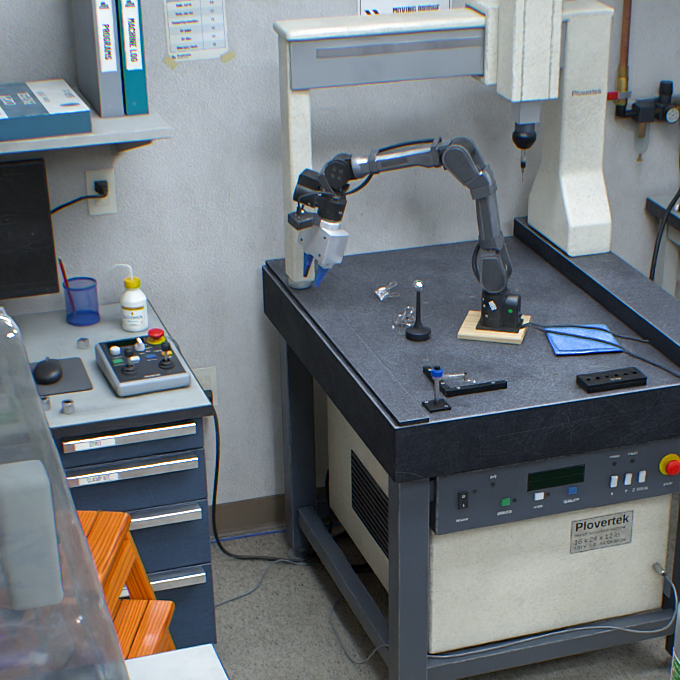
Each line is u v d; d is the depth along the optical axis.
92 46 3.506
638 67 4.325
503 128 4.269
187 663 2.474
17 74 3.762
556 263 4.083
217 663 2.475
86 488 3.582
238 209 4.112
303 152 3.744
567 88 3.885
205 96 3.945
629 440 3.515
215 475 4.248
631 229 4.555
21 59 3.749
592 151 3.988
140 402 3.567
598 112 3.944
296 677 3.947
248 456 4.458
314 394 4.441
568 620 3.826
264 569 4.389
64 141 3.426
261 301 4.255
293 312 3.882
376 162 3.581
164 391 3.619
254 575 4.361
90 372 3.705
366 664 3.999
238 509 4.522
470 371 3.536
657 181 4.512
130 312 3.886
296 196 3.655
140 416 3.514
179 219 4.069
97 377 3.681
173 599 3.798
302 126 3.714
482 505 3.512
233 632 4.117
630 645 4.086
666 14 4.281
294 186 3.776
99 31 3.460
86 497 3.593
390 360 3.583
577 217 3.993
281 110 3.740
